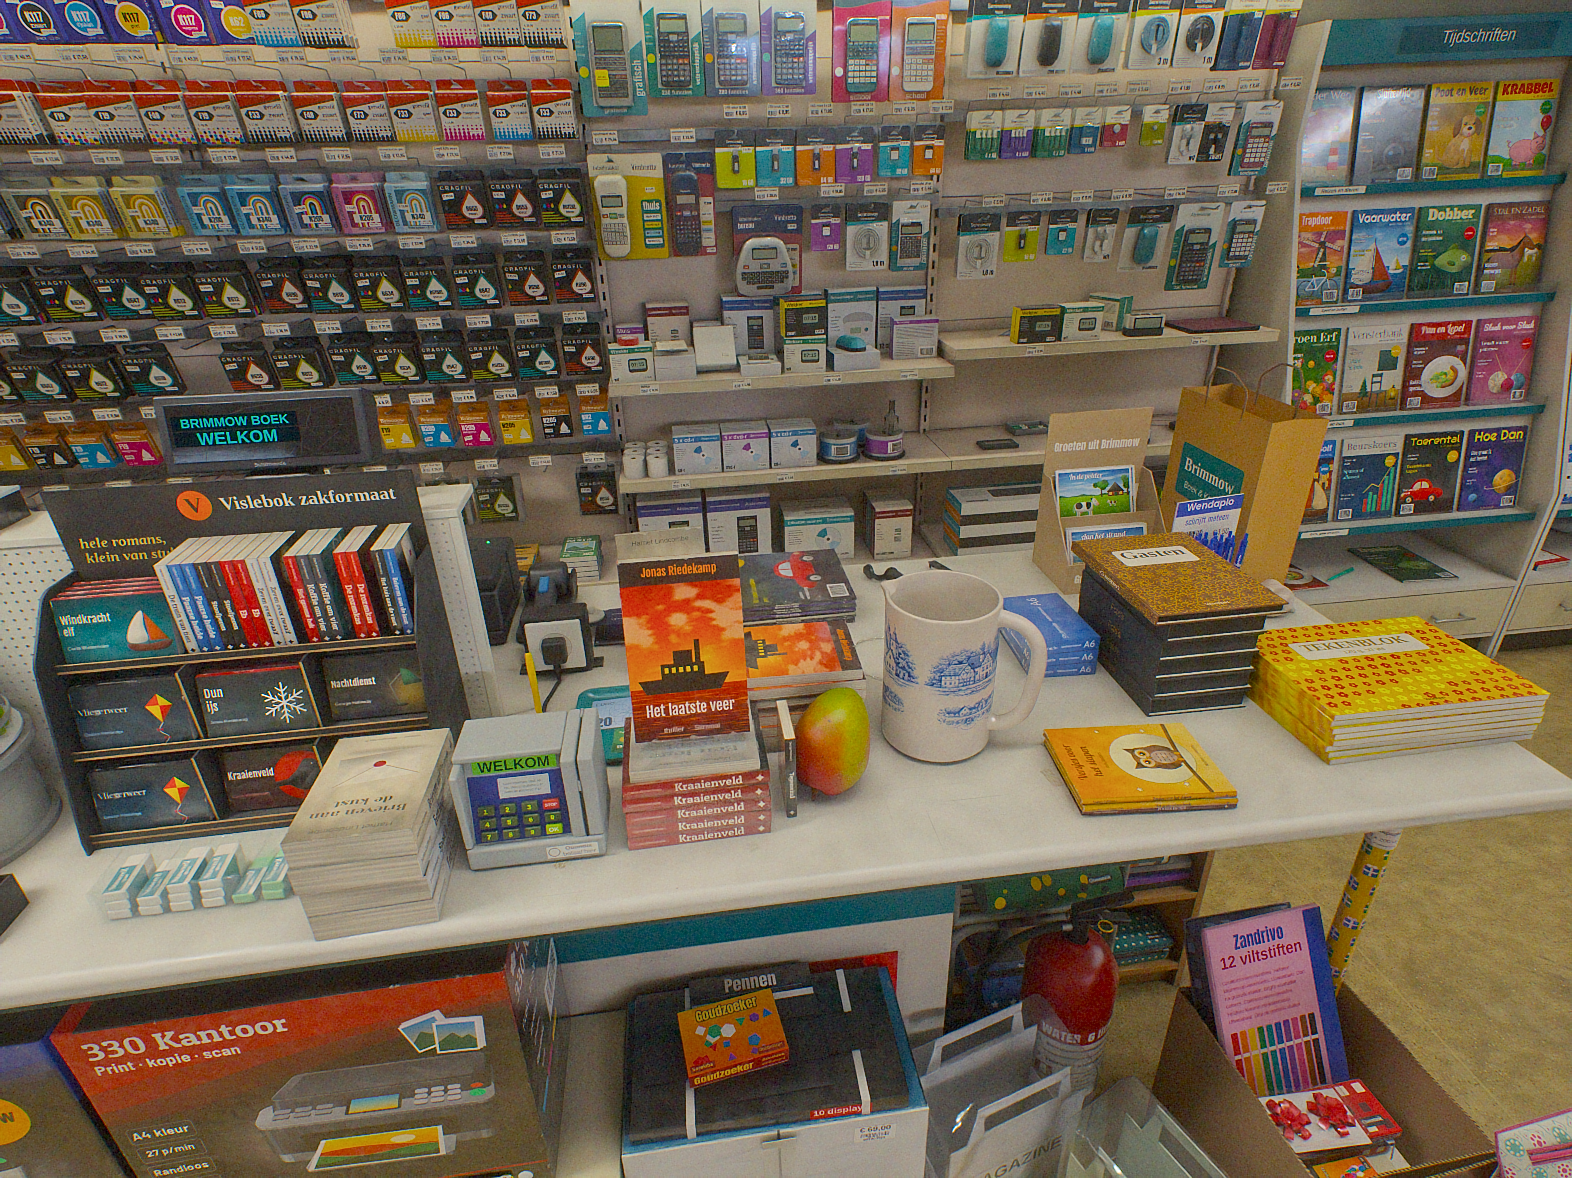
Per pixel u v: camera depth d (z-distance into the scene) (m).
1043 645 1.037
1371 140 2.706
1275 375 2.745
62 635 0.977
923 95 2.288
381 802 0.879
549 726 0.968
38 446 2.352
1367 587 3.001
